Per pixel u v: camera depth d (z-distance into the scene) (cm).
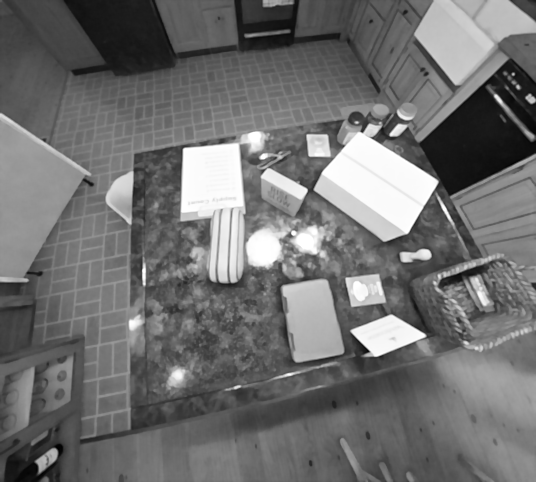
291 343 47.6
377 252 58.4
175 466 109.2
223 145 71.4
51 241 155.3
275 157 67.9
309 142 71.5
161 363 48.8
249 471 108.6
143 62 211.0
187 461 110.1
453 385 122.2
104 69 226.2
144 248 59.1
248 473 108.3
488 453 110.1
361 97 209.9
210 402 46.0
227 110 202.9
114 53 197.2
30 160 120.0
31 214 127.0
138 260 57.6
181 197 64.3
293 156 70.1
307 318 48.0
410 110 63.9
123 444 112.4
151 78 221.3
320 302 49.3
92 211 164.3
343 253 58.3
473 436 113.1
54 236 156.8
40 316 136.2
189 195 64.3
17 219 120.1
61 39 186.4
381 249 58.7
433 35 134.0
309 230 60.8
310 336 46.7
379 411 118.1
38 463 92.2
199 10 189.9
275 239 59.8
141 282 55.5
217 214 52.4
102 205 166.2
